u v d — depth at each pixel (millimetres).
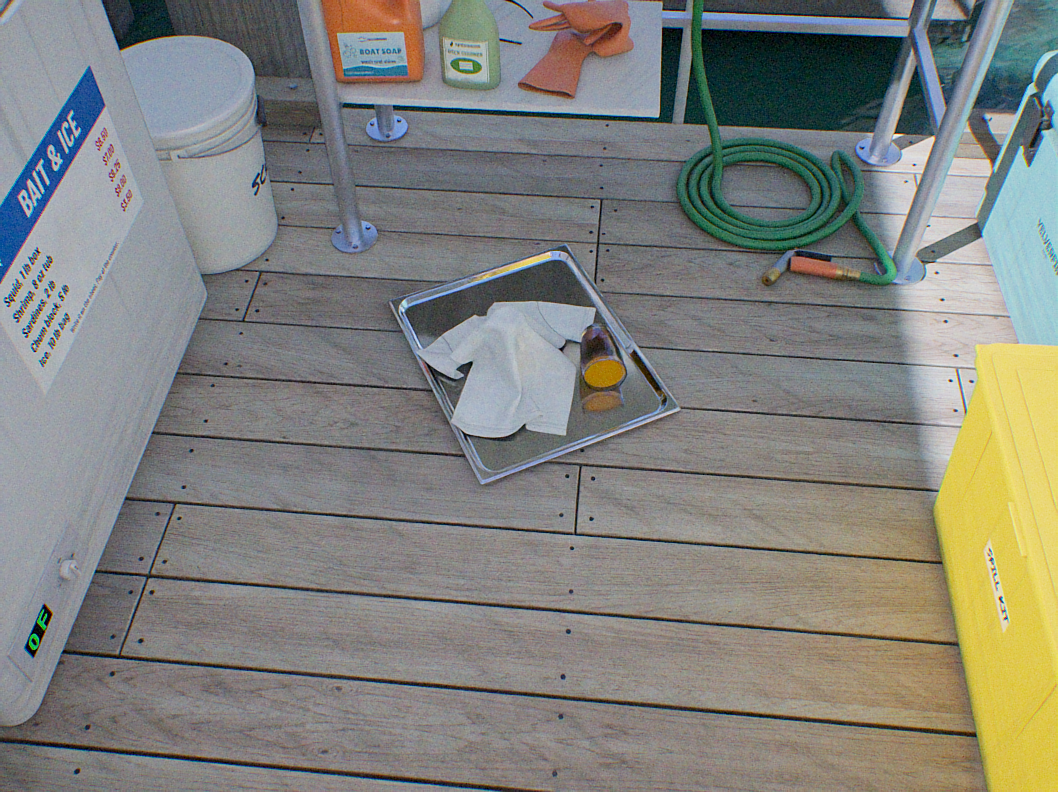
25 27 1339
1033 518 1293
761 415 1871
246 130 1945
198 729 1521
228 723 1526
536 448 1832
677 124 2421
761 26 2114
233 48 1984
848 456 1810
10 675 1408
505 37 2052
